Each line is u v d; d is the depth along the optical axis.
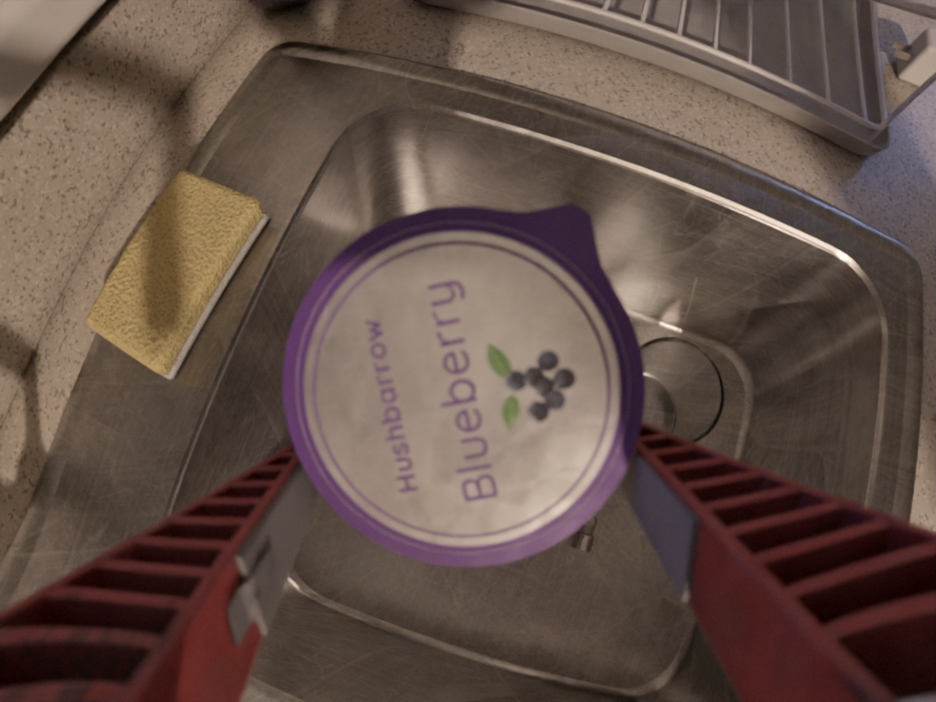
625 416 0.097
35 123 0.227
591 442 0.098
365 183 0.381
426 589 0.409
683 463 0.092
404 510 0.102
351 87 0.338
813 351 0.379
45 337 0.281
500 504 0.100
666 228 0.366
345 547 0.417
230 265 0.287
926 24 0.408
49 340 0.281
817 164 0.339
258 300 0.294
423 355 0.100
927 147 0.356
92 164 0.280
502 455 0.099
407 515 0.102
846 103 0.358
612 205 0.365
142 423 0.266
